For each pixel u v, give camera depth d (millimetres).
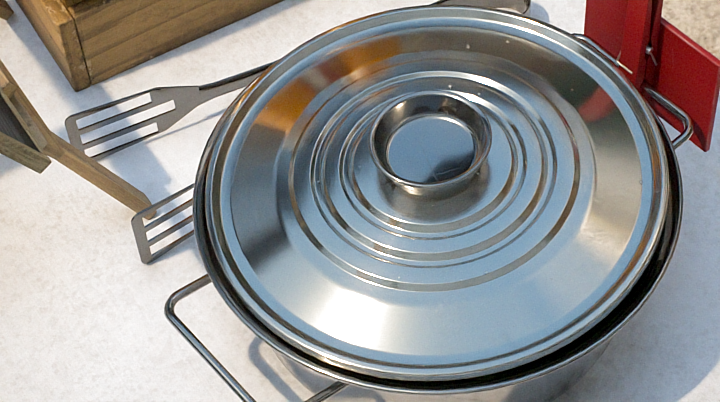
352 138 666
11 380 702
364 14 815
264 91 697
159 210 751
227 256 650
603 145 660
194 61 803
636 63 701
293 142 673
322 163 662
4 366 706
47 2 769
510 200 642
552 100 672
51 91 797
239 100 692
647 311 705
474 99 671
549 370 613
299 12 819
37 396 697
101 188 727
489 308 623
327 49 707
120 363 704
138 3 776
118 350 708
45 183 764
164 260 734
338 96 681
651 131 664
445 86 676
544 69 685
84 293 726
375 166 654
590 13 729
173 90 758
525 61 687
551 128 661
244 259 651
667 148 673
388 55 695
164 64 803
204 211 669
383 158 649
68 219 751
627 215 644
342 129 668
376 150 643
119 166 767
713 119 701
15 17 827
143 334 712
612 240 638
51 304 724
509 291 625
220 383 695
